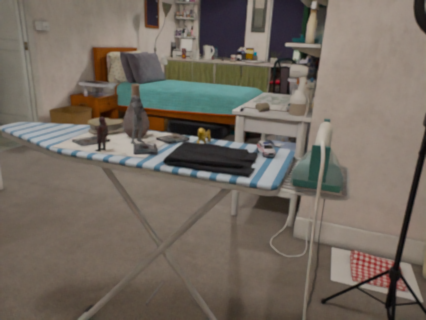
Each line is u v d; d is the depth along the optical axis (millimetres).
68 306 1655
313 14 2090
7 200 2642
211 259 2041
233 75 6175
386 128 1978
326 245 2247
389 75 1903
